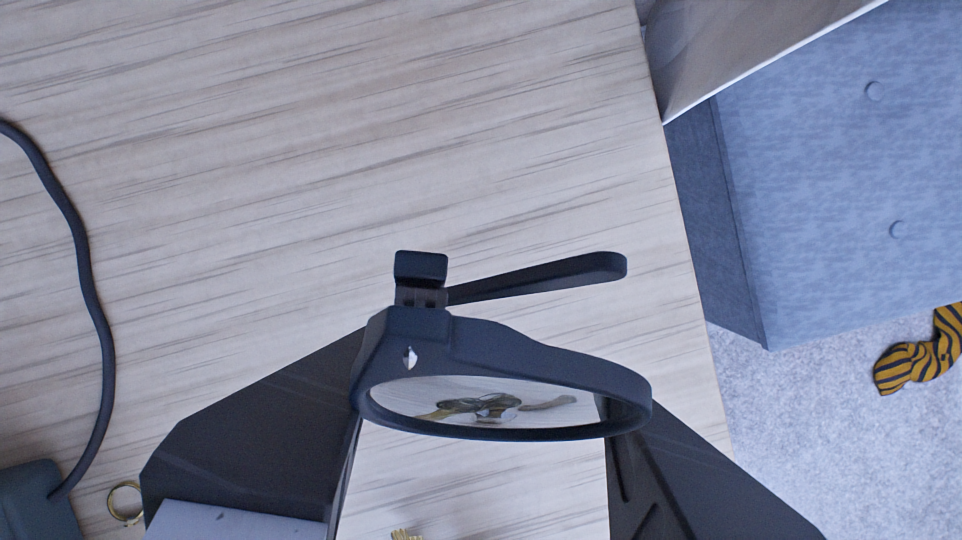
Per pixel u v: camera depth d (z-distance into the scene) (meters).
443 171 0.314
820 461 1.153
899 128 0.637
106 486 0.322
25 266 0.307
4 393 0.313
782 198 0.644
